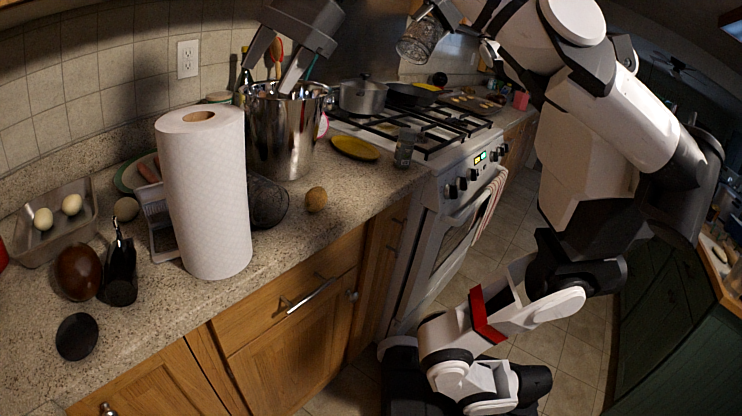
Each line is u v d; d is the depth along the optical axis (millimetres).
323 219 601
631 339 1210
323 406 1097
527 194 3016
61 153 500
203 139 317
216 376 547
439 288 1564
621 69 226
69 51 412
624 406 927
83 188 509
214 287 419
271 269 487
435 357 713
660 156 236
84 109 524
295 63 330
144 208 409
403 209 903
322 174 750
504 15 252
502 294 721
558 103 287
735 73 1359
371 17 1243
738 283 495
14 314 234
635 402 883
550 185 538
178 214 364
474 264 1982
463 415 965
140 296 368
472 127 1367
